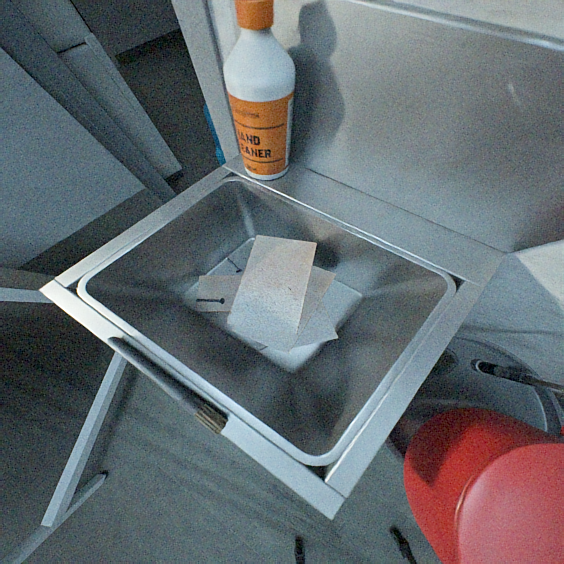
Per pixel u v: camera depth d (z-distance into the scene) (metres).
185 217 0.288
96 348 1.005
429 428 0.243
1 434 0.878
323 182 0.292
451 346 0.366
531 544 0.152
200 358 0.243
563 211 0.178
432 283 0.259
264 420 0.194
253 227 0.460
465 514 0.164
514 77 0.129
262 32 0.150
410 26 0.133
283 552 0.742
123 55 1.900
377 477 0.817
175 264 0.359
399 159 0.215
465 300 0.227
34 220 0.809
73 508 0.683
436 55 0.138
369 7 0.135
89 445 0.705
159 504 0.792
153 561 0.736
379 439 0.182
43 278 1.143
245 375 0.273
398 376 0.201
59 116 0.655
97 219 0.992
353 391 0.224
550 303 0.295
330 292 0.473
